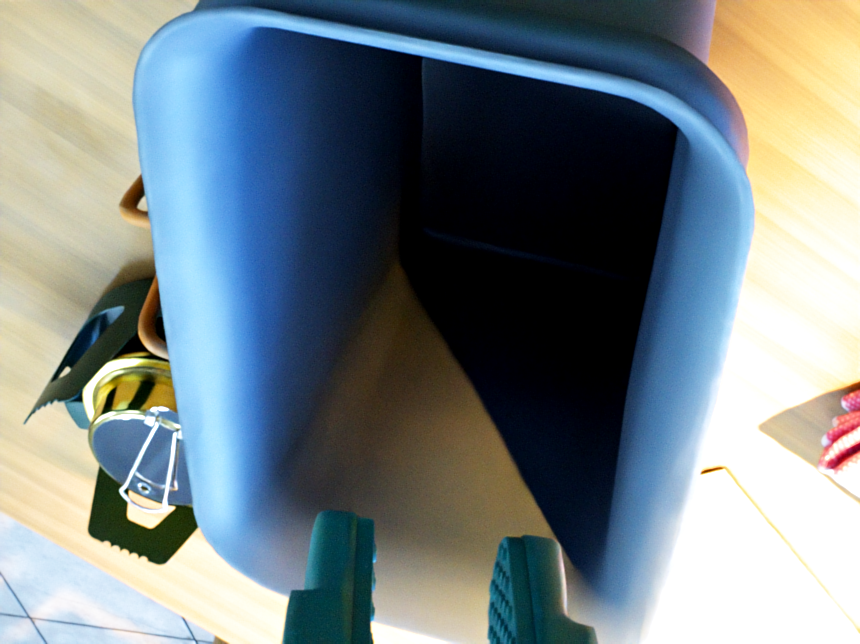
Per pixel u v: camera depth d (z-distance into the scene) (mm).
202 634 2333
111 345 555
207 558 720
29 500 728
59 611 2412
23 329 630
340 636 245
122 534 610
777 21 426
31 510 734
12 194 571
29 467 706
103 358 551
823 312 499
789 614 618
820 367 517
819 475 556
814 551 588
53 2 497
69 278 598
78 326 618
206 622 764
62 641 2484
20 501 731
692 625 644
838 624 613
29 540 2276
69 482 706
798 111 445
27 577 2361
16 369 653
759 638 637
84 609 2383
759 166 464
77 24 501
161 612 2320
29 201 571
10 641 2538
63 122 536
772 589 609
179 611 764
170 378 565
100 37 502
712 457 566
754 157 462
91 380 583
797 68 435
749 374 529
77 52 510
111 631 2411
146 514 707
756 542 591
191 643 2364
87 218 569
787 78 438
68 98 527
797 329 507
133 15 491
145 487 594
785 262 488
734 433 553
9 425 686
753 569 603
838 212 468
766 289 498
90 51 508
